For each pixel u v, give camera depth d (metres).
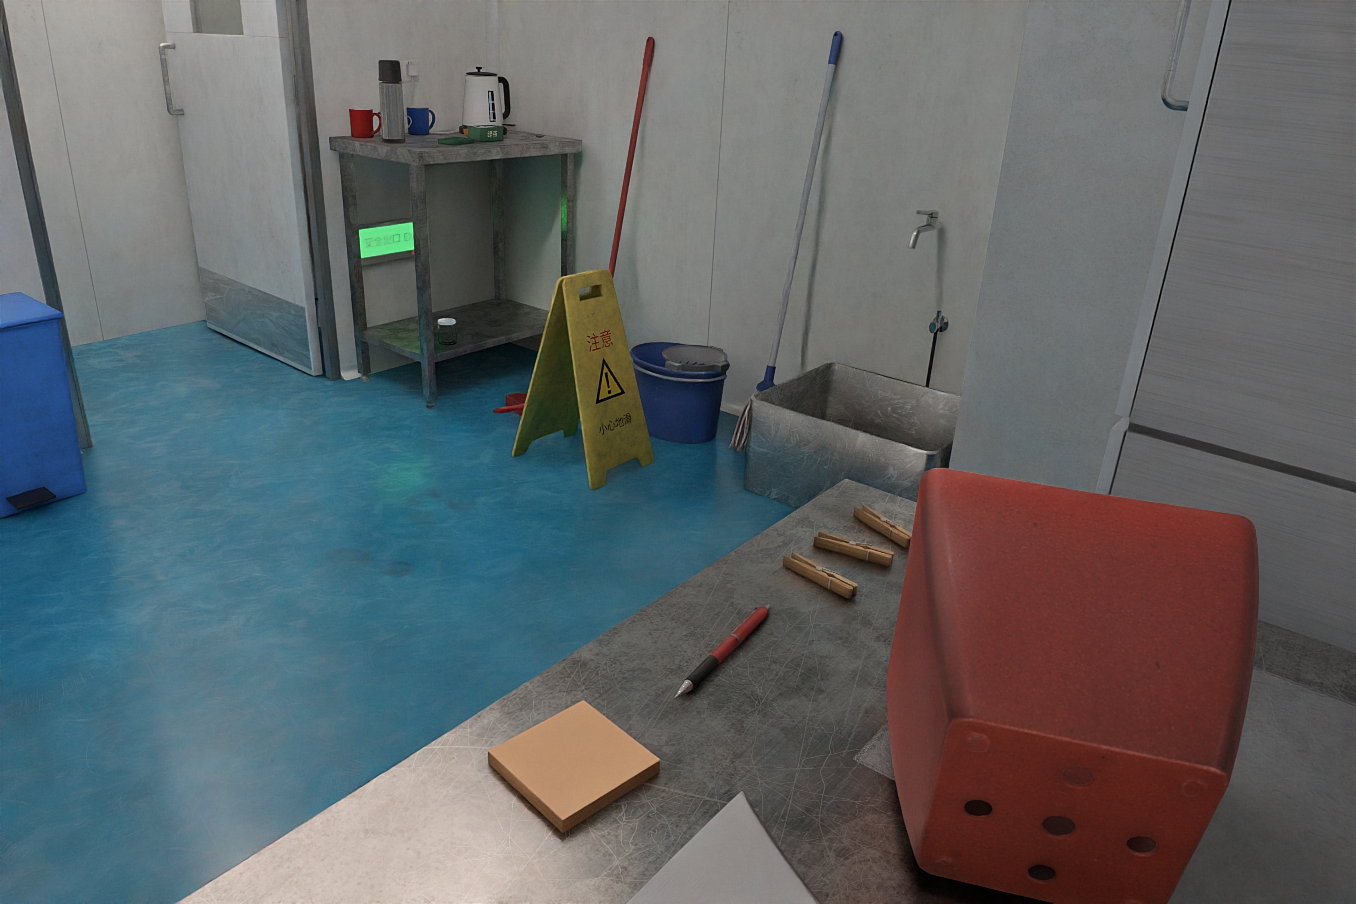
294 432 3.113
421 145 3.119
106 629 2.062
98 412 3.177
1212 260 0.854
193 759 1.716
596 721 0.606
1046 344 2.270
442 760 0.579
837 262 3.076
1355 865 0.534
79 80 3.525
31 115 3.430
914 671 0.532
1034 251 2.221
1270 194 0.810
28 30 3.339
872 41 2.781
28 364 2.413
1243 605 0.471
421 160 2.991
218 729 1.795
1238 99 0.803
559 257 3.845
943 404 2.941
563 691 0.648
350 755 1.755
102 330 3.867
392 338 3.448
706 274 3.416
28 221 2.607
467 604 2.243
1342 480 0.840
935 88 2.710
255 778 1.684
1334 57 0.751
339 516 2.603
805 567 0.802
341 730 1.816
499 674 2.007
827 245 3.080
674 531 2.633
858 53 2.819
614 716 0.627
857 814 0.557
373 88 3.359
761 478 2.848
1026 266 2.243
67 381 2.512
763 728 0.624
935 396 2.950
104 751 1.717
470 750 0.589
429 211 3.714
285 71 3.148
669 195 3.411
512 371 3.782
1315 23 0.752
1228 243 0.842
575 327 2.752
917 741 0.513
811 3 2.861
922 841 0.495
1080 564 0.498
